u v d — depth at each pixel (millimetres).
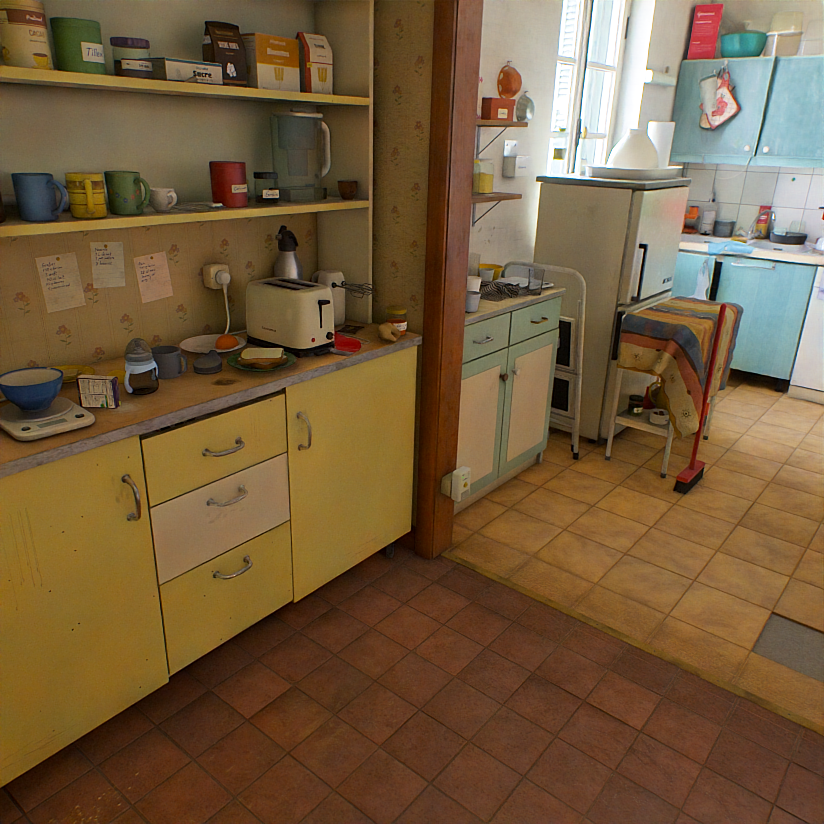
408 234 2277
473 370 2678
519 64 3146
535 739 1859
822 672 2147
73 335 1881
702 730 1908
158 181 1944
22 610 1487
